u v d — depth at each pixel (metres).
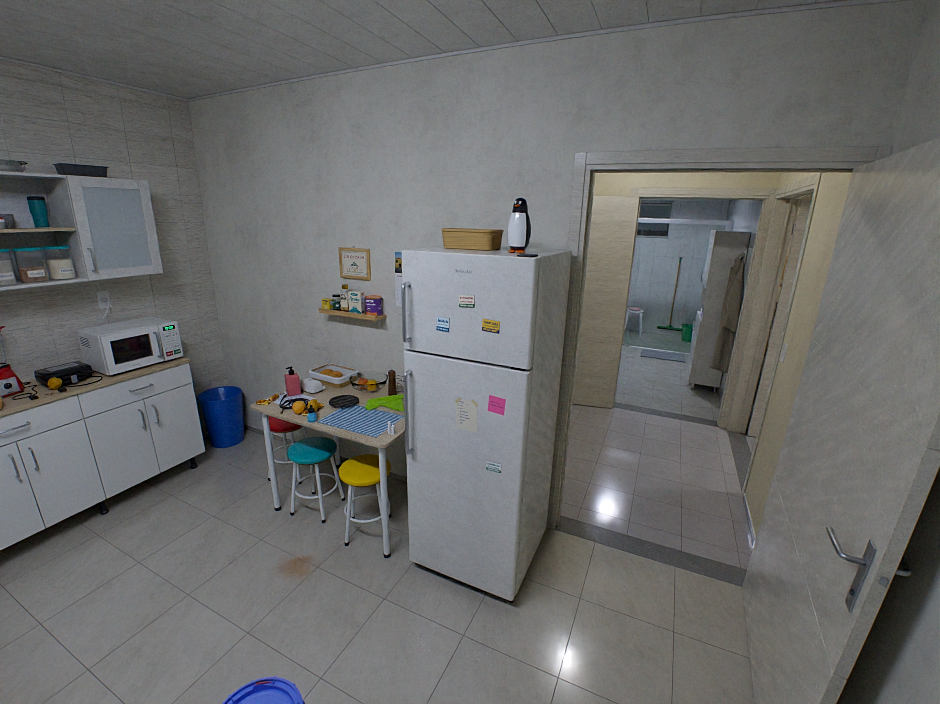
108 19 1.769
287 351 3.274
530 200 2.182
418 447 2.032
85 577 2.148
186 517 2.634
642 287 7.378
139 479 2.735
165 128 2.951
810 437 1.607
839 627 1.103
